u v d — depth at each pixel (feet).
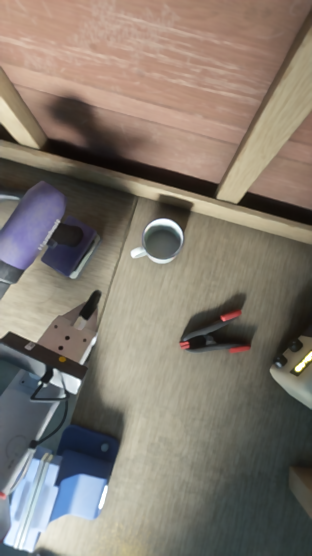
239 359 2.025
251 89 1.116
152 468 1.961
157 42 1.035
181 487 1.948
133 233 2.113
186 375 2.017
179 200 1.988
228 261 2.090
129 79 1.247
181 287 2.075
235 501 1.939
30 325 2.056
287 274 2.079
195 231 2.112
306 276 2.076
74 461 1.810
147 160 1.924
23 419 1.176
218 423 1.985
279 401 1.997
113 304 2.066
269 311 2.055
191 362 2.025
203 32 0.951
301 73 0.859
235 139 1.441
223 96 1.190
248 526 1.924
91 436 1.938
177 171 1.957
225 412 1.992
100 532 1.926
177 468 1.960
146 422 1.989
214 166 1.754
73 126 1.764
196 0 0.865
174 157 1.785
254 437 1.975
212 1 0.855
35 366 1.180
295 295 2.064
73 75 1.325
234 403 1.997
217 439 1.976
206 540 1.918
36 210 1.244
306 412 1.989
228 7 0.859
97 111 1.542
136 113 1.463
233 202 1.891
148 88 1.267
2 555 4.635
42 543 1.923
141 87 1.273
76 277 2.021
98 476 1.741
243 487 1.946
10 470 1.089
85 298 2.071
